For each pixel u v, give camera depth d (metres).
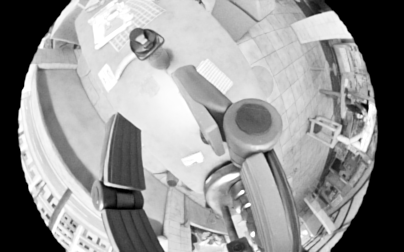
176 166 0.540
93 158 0.726
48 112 0.284
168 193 1.430
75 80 0.739
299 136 1.539
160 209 1.092
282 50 0.997
